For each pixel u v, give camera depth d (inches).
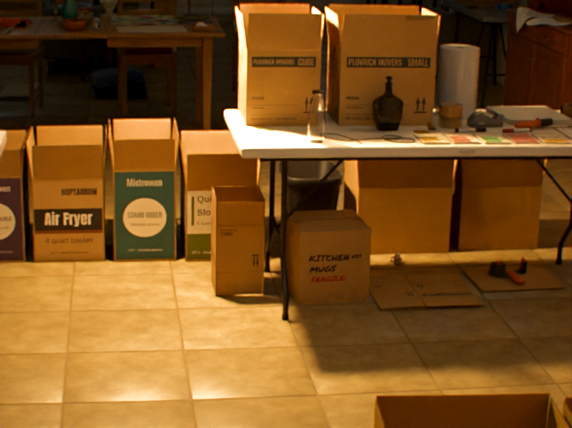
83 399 164.90
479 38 401.82
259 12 206.85
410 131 198.82
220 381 172.24
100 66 433.48
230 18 575.82
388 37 198.19
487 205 231.89
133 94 374.28
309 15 194.82
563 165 304.38
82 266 219.26
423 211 229.26
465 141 191.34
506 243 234.72
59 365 175.83
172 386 170.09
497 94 398.69
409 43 199.10
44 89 388.11
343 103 200.57
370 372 176.61
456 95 209.18
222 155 217.98
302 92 199.05
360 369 177.60
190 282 212.54
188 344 185.19
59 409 161.55
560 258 226.45
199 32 304.74
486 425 122.51
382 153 187.75
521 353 184.55
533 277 218.46
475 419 122.23
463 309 202.72
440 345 187.17
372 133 196.51
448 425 122.22
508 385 172.88
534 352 185.00
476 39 419.50
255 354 182.13
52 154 214.88
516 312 201.79
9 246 219.14
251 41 195.25
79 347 182.66
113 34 299.99
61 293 205.27
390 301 204.56
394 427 121.91
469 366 179.39
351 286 204.33
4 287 207.24
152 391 168.24
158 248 222.57
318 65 198.14
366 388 171.12
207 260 223.84
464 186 230.07
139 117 347.76
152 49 344.78
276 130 196.68
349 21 196.18
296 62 197.46
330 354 182.83
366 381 173.47
